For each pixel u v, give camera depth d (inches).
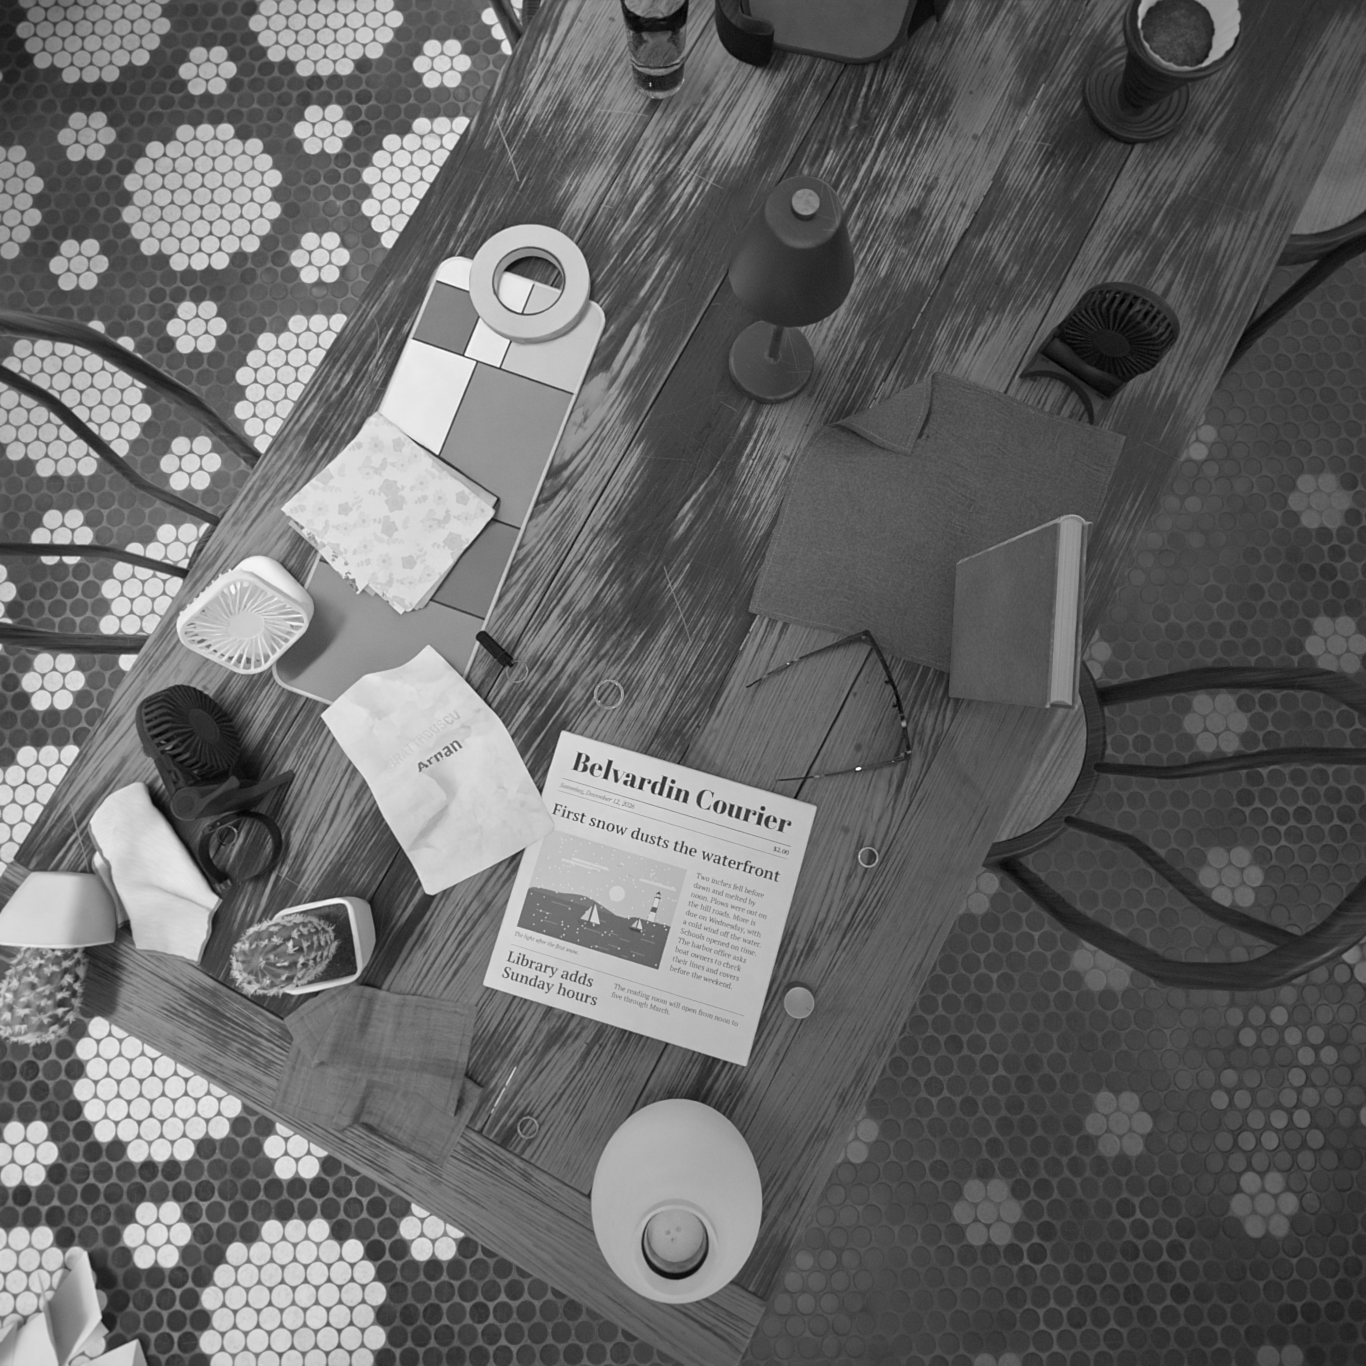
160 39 66.03
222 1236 55.67
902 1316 54.89
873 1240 55.44
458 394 31.05
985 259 31.72
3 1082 56.88
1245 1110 56.28
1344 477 61.39
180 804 25.65
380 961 28.81
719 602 30.23
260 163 64.75
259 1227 55.72
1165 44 29.35
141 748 29.63
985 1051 56.81
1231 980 26.28
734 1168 23.68
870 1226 55.55
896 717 29.70
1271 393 62.18
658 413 31.07
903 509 30.56
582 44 32.87
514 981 28.46
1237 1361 54.48
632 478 30.79
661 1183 22.83
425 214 32.06
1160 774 35.82
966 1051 56.81
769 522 30.57
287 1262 55.46
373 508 30.04
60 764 59.39
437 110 65.20
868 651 30.00
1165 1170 55.87
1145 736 59.25
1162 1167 55.89
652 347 31.37
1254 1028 56.90
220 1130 56.45
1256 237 31.76
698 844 28.97
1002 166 32.18
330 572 30.29
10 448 62.15
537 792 29.21
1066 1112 56.32
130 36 66.08
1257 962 25.74
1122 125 32.12
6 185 64.63
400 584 29.88
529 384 31.09
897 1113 56.37
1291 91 32.47
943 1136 56.18
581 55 32.82
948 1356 54.60
